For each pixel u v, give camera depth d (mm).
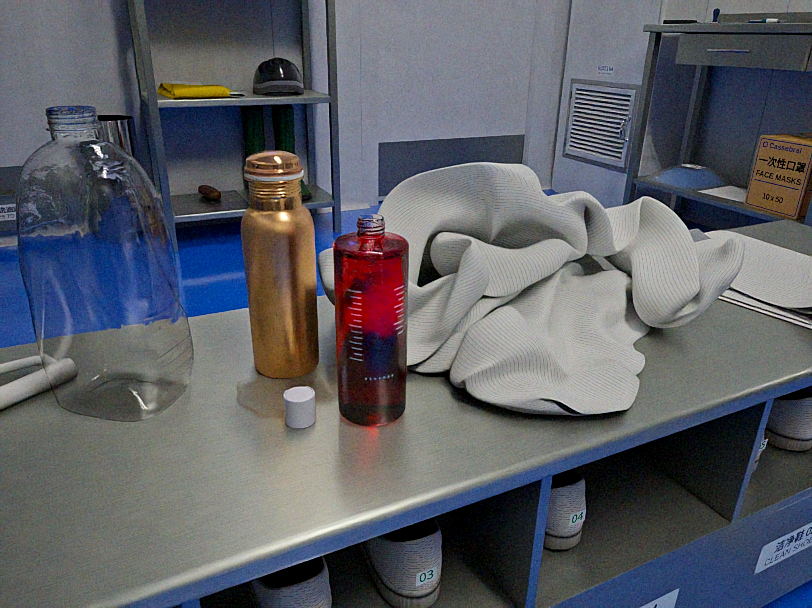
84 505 453
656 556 679
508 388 581
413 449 522
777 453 853
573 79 3167
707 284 706
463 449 524
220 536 428
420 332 647
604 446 544
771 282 850
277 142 2631
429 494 473
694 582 740
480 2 2991
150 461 501
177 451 514
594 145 3112
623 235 806
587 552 682
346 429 547
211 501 460
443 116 3127
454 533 704
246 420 556
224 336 709
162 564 405
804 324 766
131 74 2403
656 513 740
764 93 2547
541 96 3280
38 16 2209
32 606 373
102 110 2404
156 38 2396
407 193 695
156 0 2350
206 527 436
